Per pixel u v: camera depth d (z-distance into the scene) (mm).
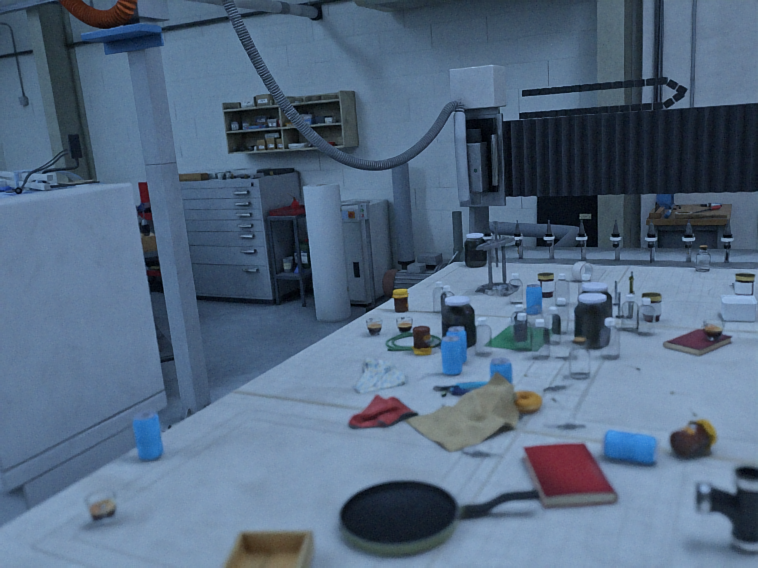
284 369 2478
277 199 6601
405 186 6183
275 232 6593
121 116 7798
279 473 1735
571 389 2108
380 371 2355
